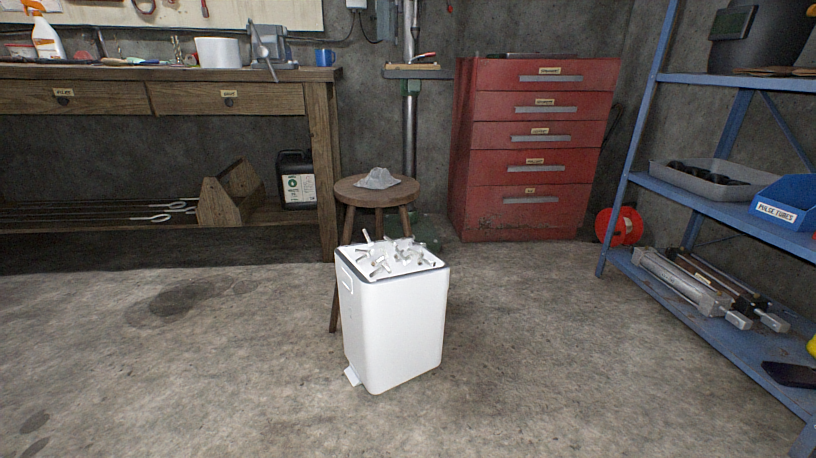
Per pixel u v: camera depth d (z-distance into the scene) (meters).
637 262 1.580
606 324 1.456
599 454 0.979
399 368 1.129
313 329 1.413
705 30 1.640
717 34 1.205
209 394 1.140
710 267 1.463
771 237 1.009
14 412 1.084
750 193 1.213
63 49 1.840
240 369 1.231
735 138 1.517
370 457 0.964
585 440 1.014
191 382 1.181
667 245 1.877
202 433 1.023
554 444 1.002
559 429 1.042
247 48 1.975
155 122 2.086
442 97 2.176
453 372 1.225
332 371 1.225
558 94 1.752
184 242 2.064
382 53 2.046
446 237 2.149
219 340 1.355
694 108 1.702
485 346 1.337
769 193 1.115
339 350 1.312
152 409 1.092
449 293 1.636
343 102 2.135
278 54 1.364
